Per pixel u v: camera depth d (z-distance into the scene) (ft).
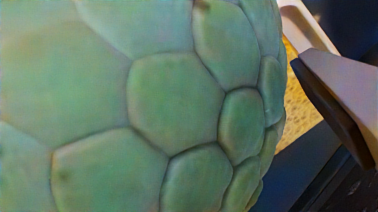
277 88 0.411
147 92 0.330
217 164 0.366
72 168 0.316
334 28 1.415
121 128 0.328
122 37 0.326
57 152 0.314
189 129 0.346
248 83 0.386
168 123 0.337
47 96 0.308
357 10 1.406
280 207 1.591
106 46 0.323
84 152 0.317
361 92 0.337
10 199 0.312
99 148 0.320
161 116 0.335
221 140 0.370
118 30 0.325
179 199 0.355
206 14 0.357
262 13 0.402
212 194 0.373
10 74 0.303
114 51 0.324
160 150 0.344
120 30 0.326
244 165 0.395
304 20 1.274
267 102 0.404
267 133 0.415
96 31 0.322
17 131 0.307
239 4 0.388
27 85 0.305
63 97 0.311
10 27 0.308
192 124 0.347
